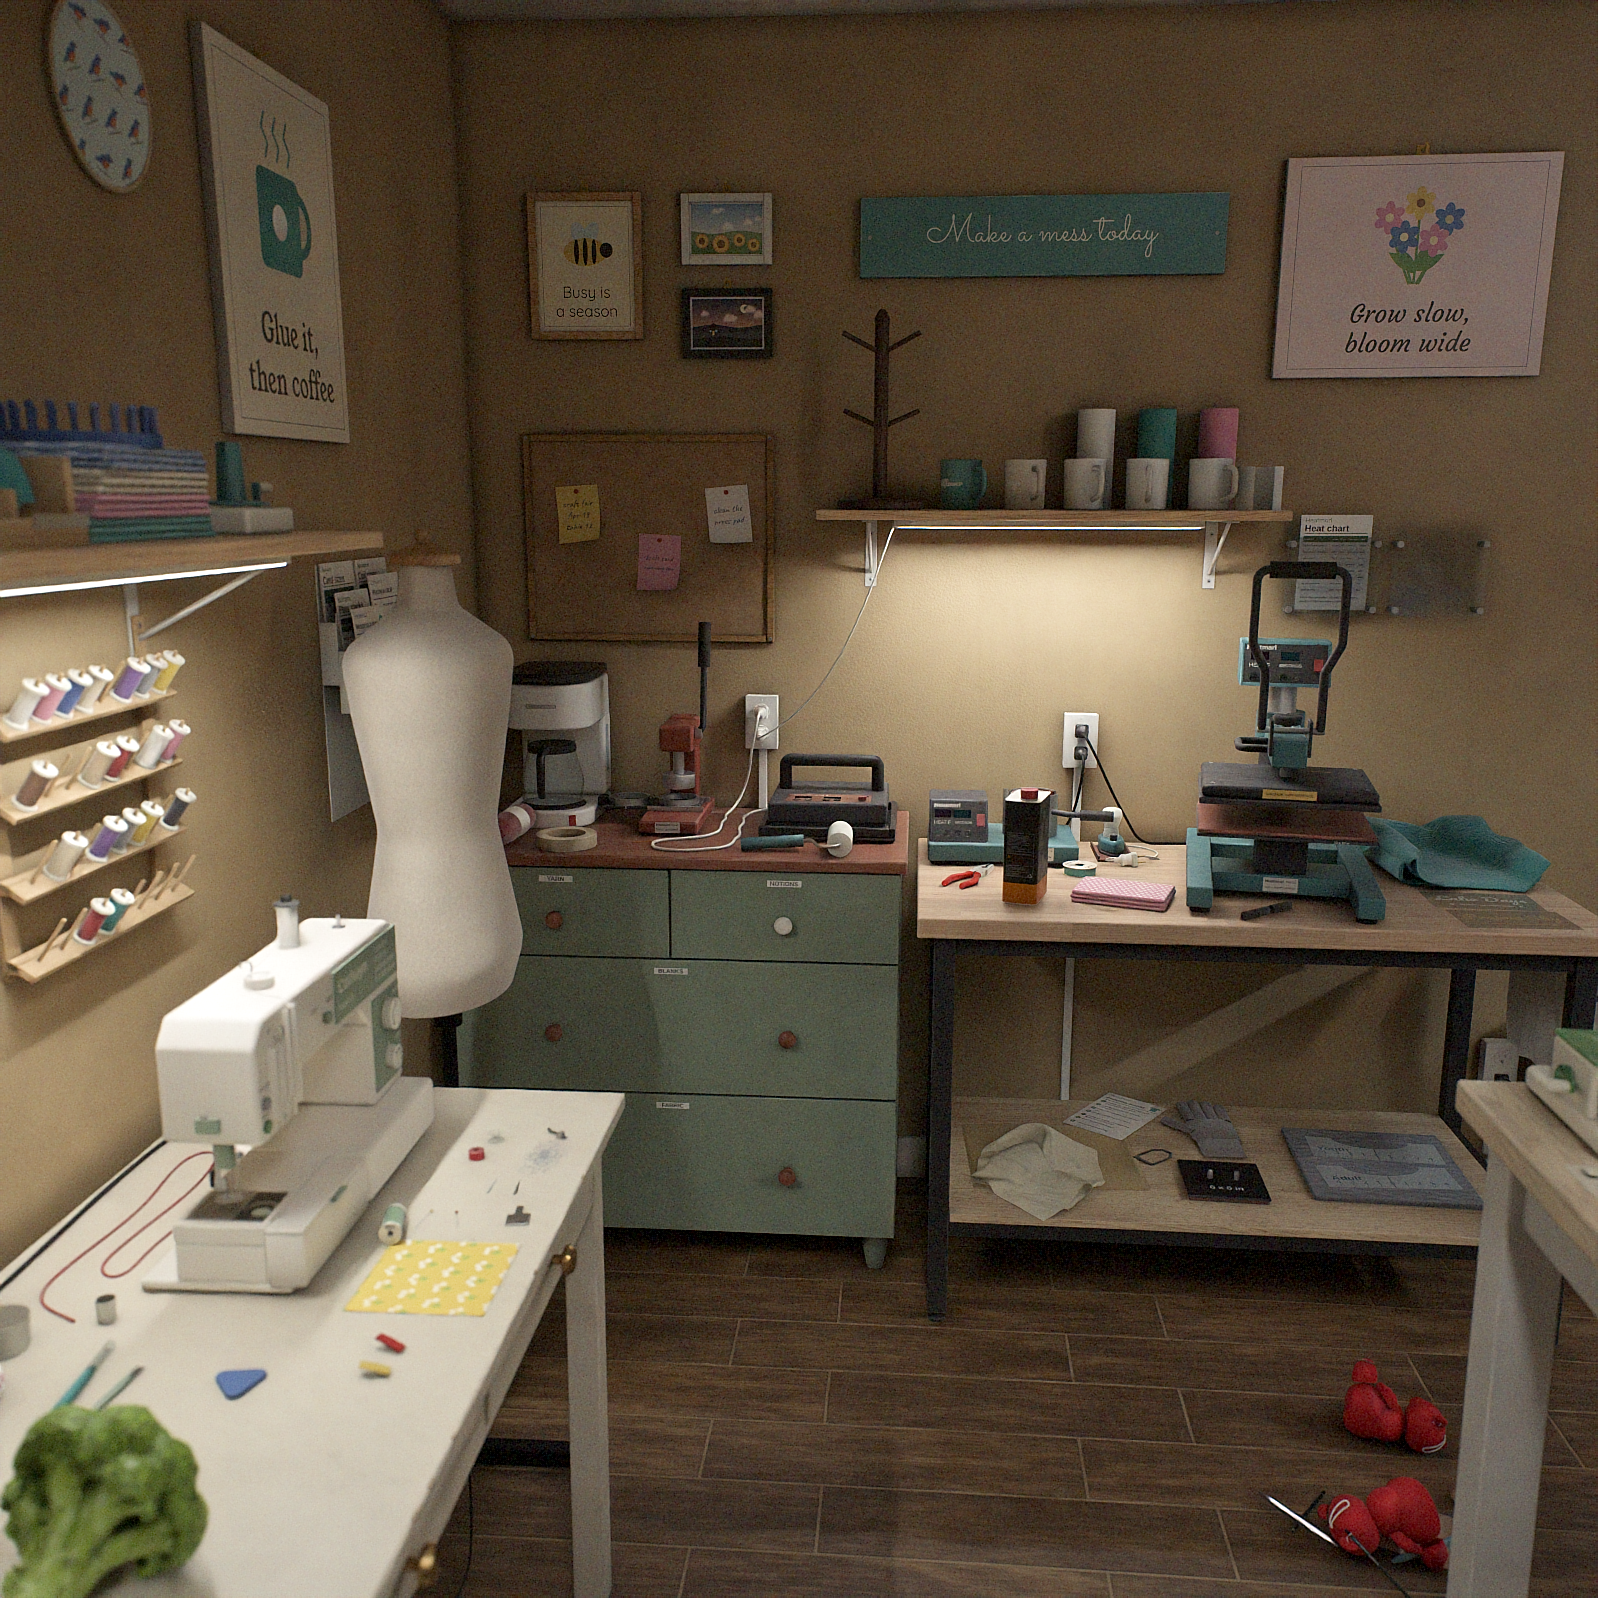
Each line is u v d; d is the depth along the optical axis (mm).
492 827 2152
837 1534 2204
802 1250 3020
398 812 2028
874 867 2720
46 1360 1364
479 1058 2873
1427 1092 3225
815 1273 2932
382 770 2010
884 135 2906
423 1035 2864
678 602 3120
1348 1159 2929
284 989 1512
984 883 2799
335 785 2402
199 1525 1076
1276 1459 2382
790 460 3048
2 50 1525
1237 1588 2104
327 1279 1500
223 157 1955
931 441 3019
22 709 1498
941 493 2877
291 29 2203
